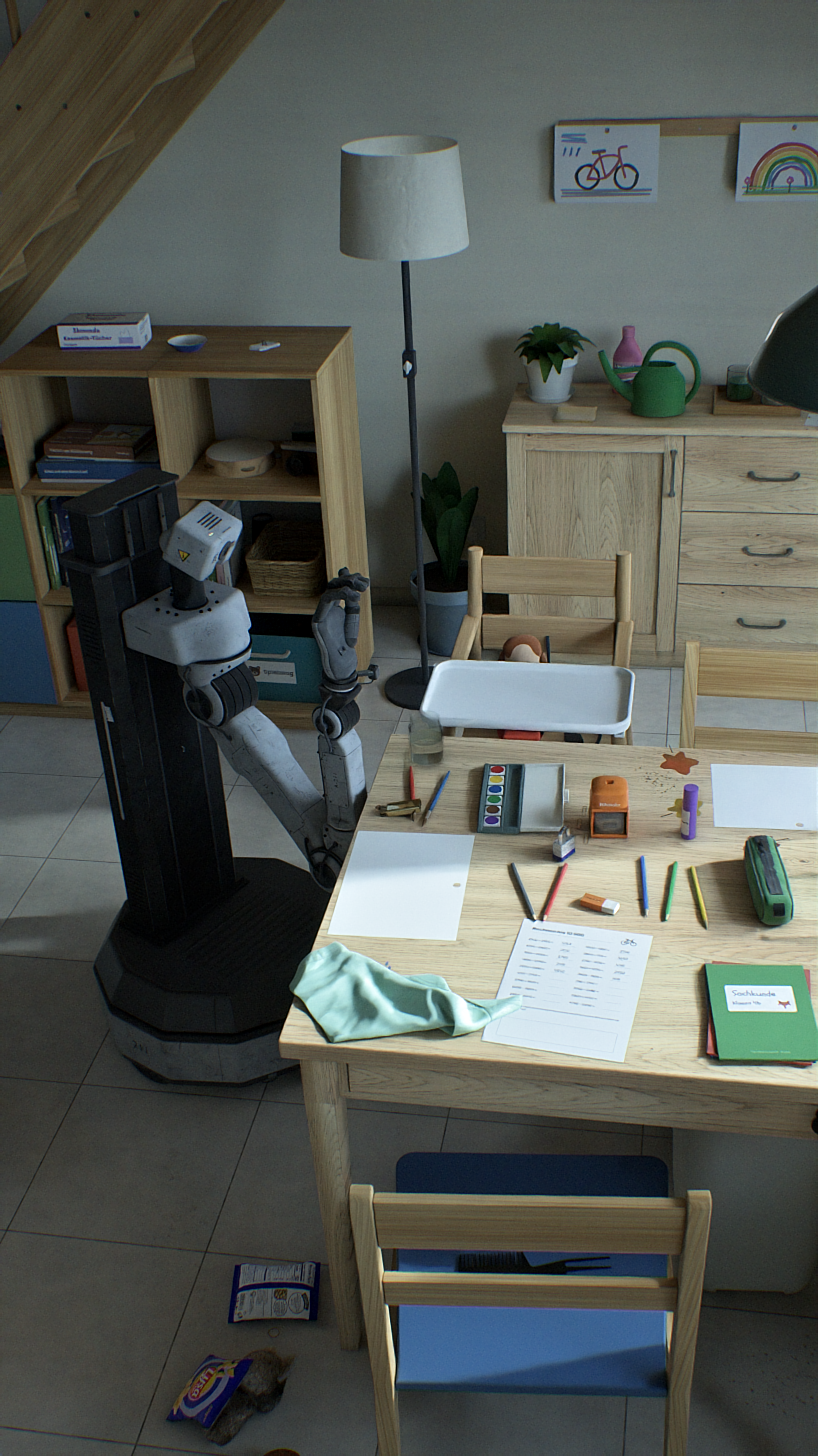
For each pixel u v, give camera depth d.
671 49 4.123
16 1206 2.922
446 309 4.603
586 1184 2.324
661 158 4.274
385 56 4.251
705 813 2.666
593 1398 2.512
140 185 4.556
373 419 4.829
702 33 4.089
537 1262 2.200
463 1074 2.224
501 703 3.017
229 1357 2.609
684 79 4.157
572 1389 2.023
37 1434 2.496
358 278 4.597
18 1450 2.472
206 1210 2.894
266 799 2.911
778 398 1.925
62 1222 2.883
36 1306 2.718
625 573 3.288
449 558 4.706
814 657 2.916
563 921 2.416
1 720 4.586
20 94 3.593
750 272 4.399
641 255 4.424
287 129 4.400
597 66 4.175
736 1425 2.459
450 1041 2.185
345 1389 2.546
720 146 4.232
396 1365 2.119
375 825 2.675
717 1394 2.509
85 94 3.569
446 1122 3.068
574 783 2.768
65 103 3.587
